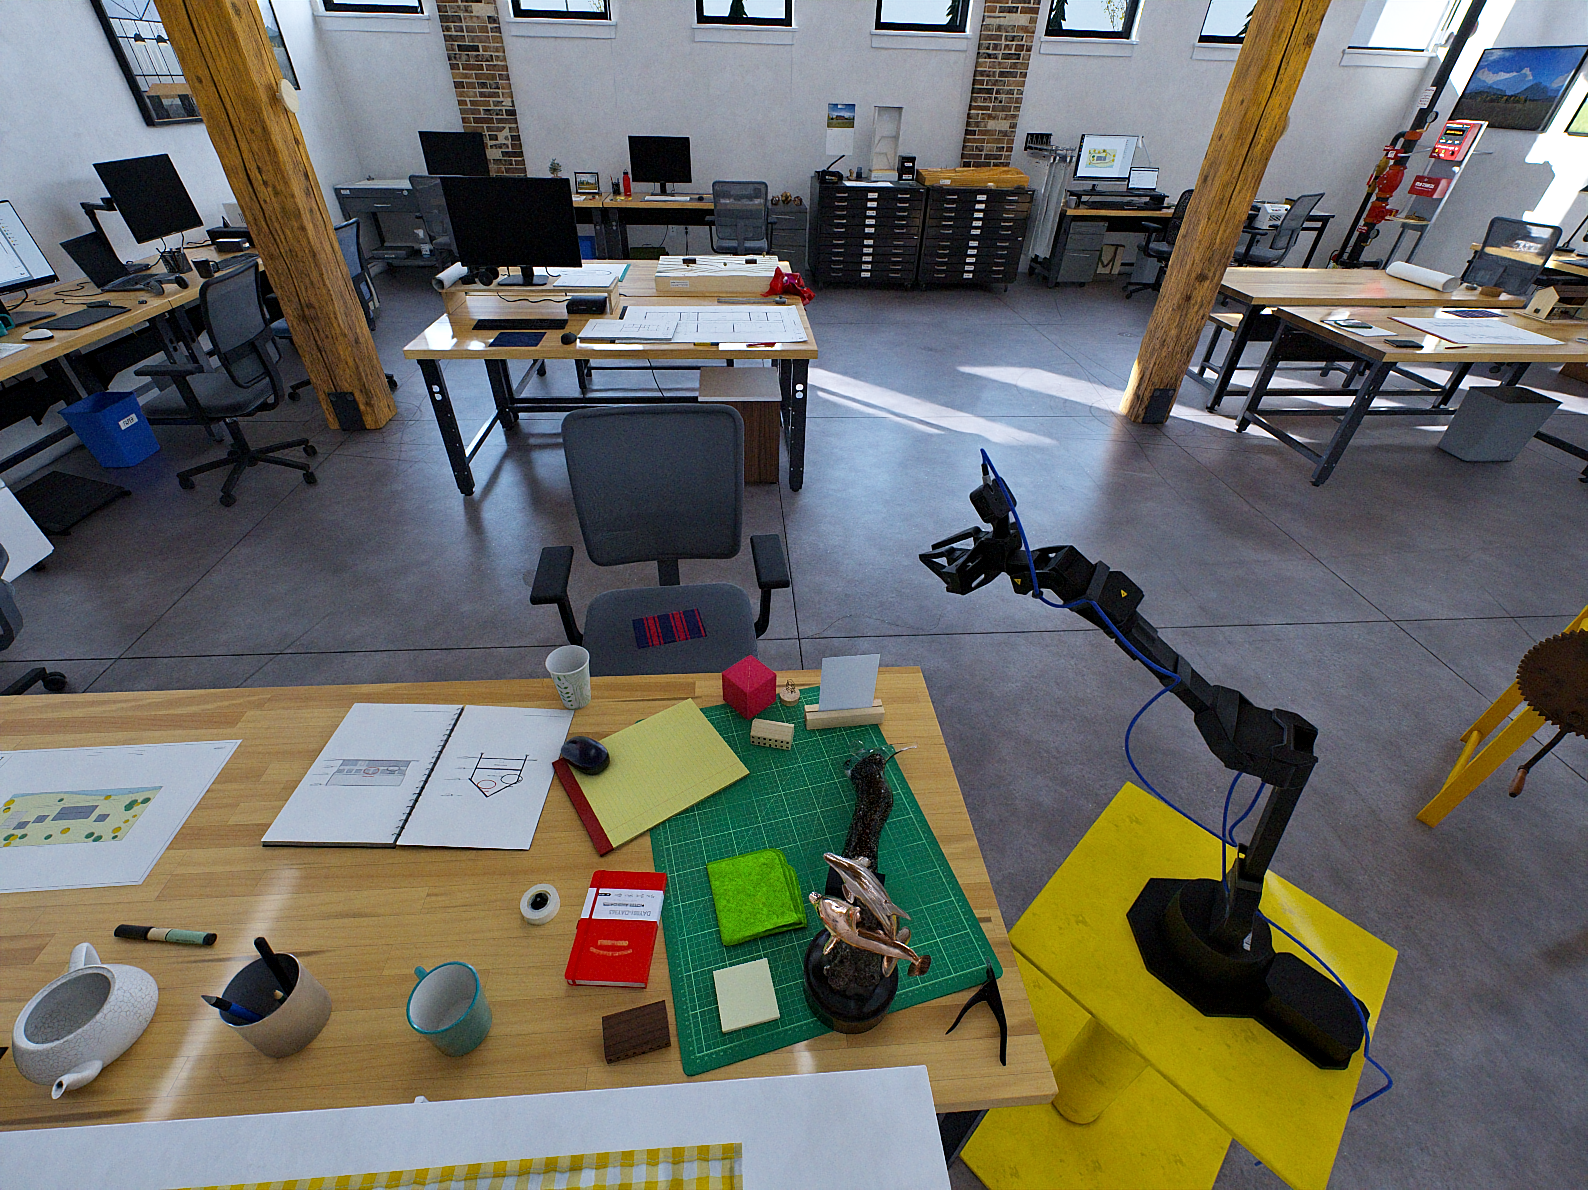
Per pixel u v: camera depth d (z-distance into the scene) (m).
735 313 3.481
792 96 6.662
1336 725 2.324
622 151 6.840
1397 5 6.591
